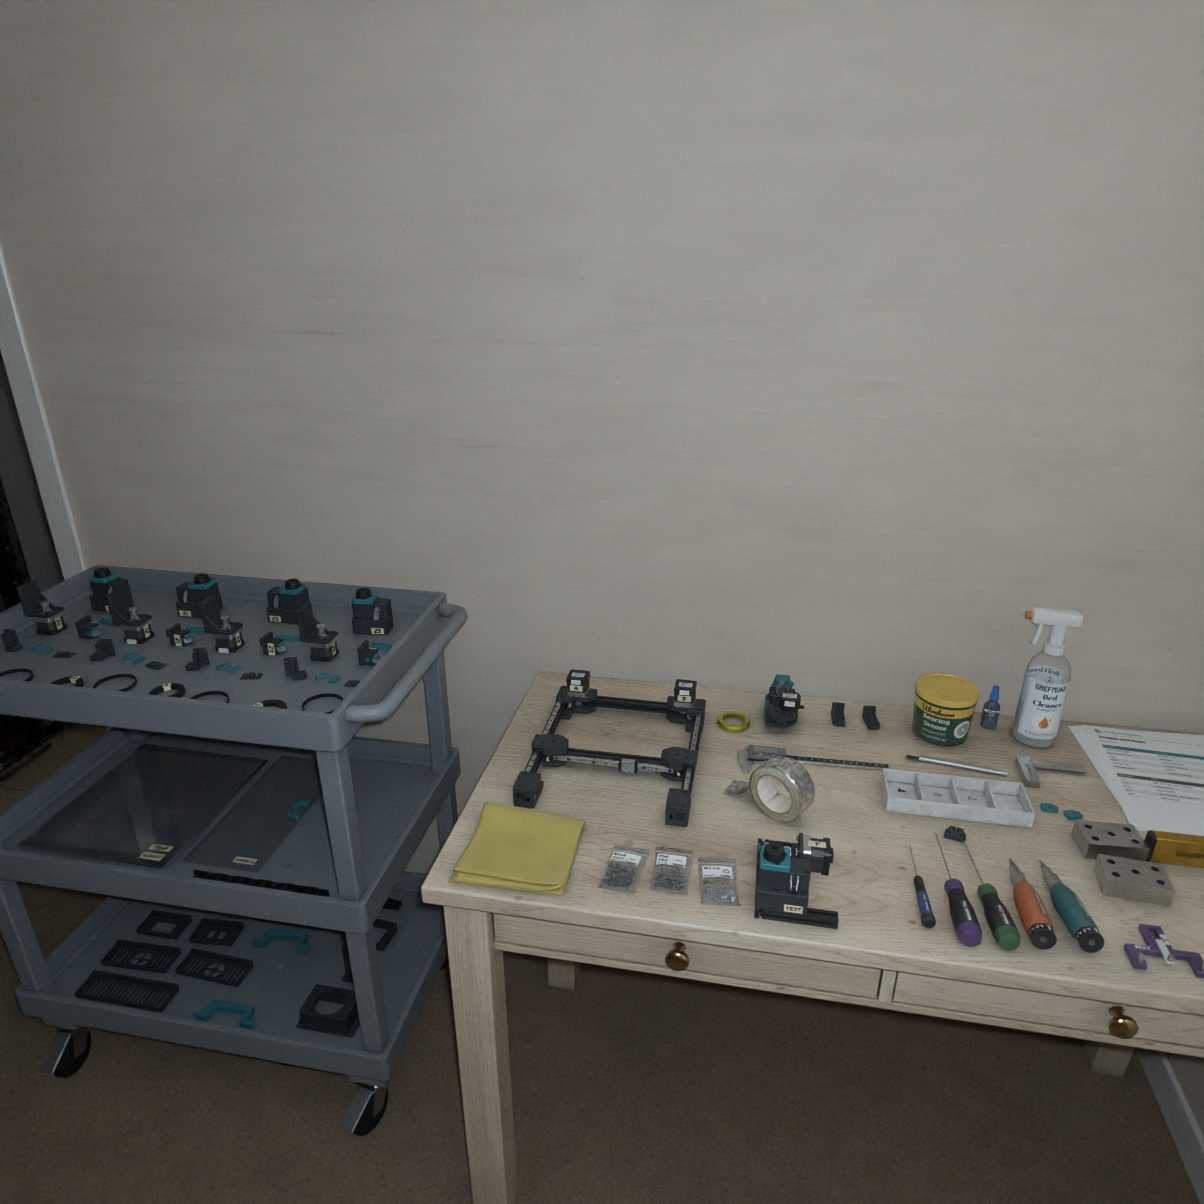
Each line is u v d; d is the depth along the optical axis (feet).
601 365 4.625
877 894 3.624
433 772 5.621
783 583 4.931
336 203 4.544
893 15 3.769
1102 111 3.766
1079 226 3.956
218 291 4.863
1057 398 4.266
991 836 3.965
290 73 4.328
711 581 5.010
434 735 5.496
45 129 4.677
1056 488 4.439
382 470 5.121
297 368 4.961
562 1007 6.016
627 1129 5.210
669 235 4.300
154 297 4.950
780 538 4.826
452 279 4.590
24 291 5.090
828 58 3.877
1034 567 4.624
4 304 5.109
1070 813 4.087
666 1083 5.487
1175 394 4.160
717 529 4.875
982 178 3.951
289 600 5.094
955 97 3.846
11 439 11.567
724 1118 5.274
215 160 4.572
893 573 4.785
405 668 4.667
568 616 5.282
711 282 4.352
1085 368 4.188
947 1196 4.854
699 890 3.645
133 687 4.428
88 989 5.421
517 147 4.268
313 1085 5.474
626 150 4.182
